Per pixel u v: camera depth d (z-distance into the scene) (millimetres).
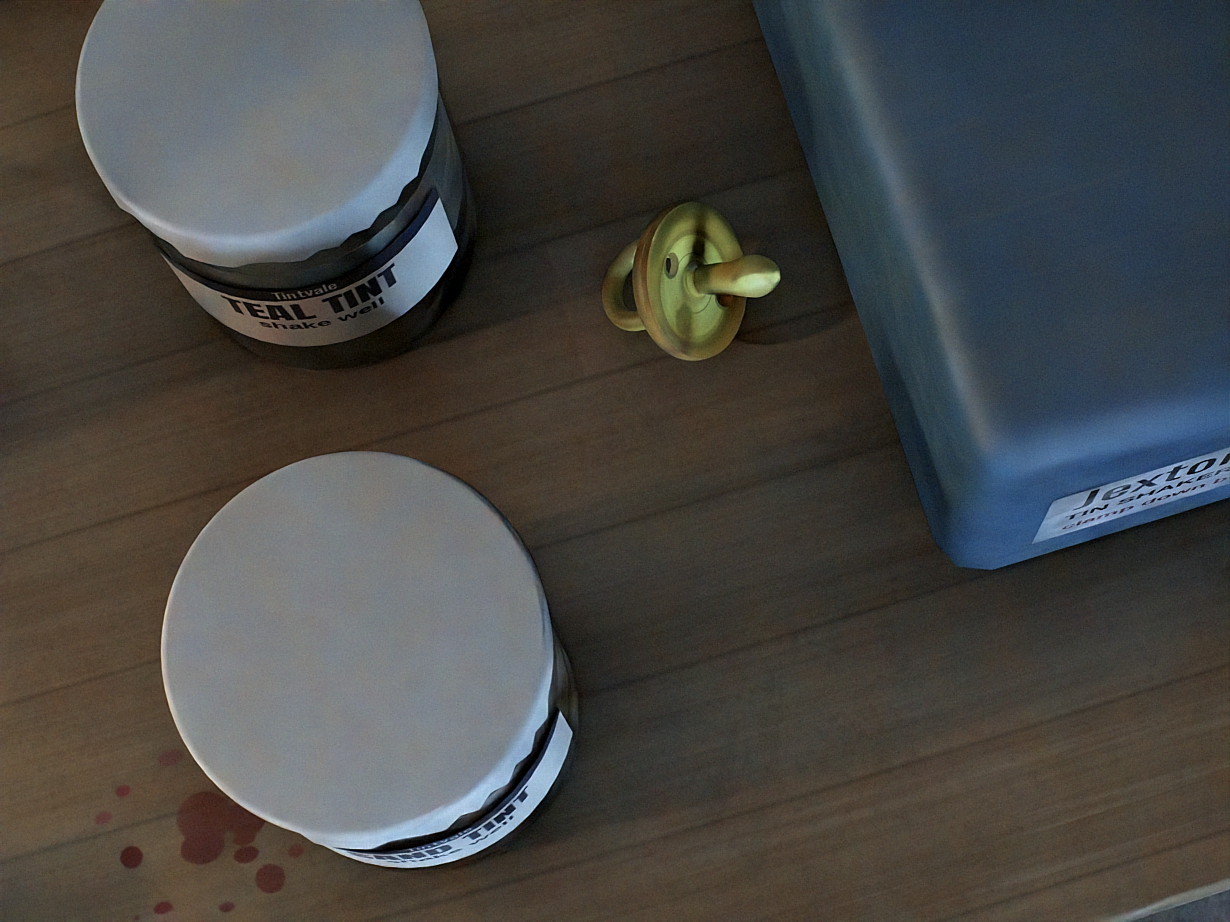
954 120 516
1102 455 503
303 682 504
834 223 603
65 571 631
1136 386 498
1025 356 501
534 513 628
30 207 660
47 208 660
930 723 607
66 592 630
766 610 617
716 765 607
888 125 519
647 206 648
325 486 515
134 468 638
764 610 617
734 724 610
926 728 606
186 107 541
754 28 661
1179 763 600
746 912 597
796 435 629
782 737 608
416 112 537
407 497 514
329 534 512
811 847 600
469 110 659
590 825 605
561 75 660
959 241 509
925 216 513
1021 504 521
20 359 648
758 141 652
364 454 517
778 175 649
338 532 512
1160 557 614
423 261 596
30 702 623
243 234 532
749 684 612
